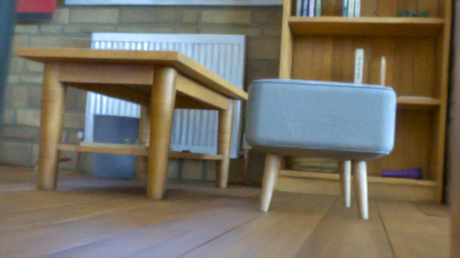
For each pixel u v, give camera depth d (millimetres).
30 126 3114
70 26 3090
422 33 2562
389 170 2478
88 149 1716
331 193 2441
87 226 994
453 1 2416
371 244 1005
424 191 2352
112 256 733
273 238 999
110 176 2610
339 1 2734
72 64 1716
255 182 2801
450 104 2352
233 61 2754
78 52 1631
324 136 1428
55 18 3108
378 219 1483
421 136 2611
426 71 2622
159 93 1646
